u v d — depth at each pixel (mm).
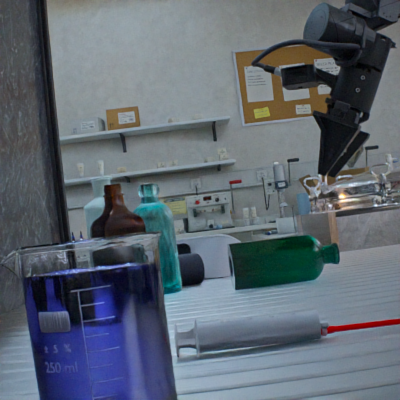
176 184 5456
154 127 5236
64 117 5509
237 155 5517
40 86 1416
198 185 5446
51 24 5539
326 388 353
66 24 5541
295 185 5514
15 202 1127
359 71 880
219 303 805
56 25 5540
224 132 5523
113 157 5502
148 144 5510
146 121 5518
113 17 5549
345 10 877
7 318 904
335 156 866
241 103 5517
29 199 1221
